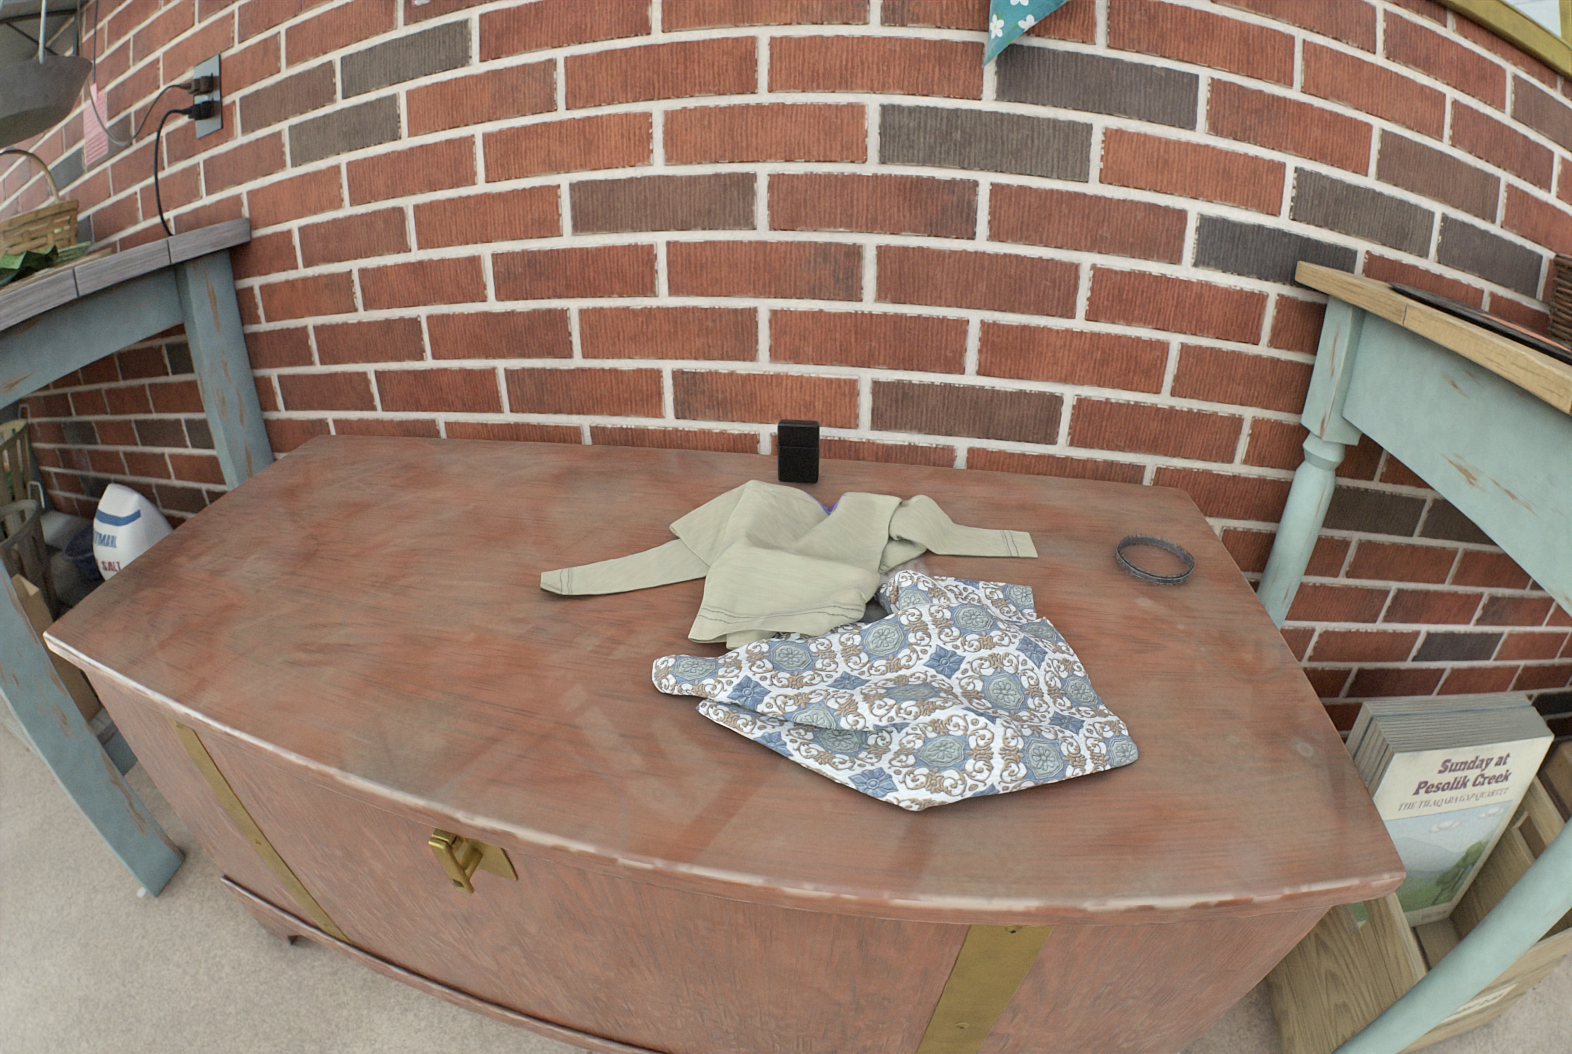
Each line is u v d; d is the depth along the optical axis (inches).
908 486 24.52
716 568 17.88
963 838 11.69
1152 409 26.68
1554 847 8.63
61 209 23.42
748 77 22.91
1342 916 19.44
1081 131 22.03
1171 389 26.20
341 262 28.68
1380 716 22.13
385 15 22.36
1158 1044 15.02
